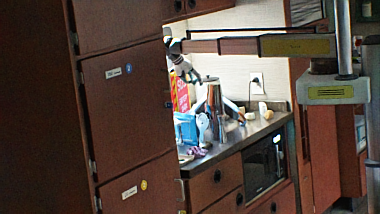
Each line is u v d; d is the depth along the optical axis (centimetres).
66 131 261.5
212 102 343.9
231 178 342.0
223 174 335.8
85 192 263.6
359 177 481.7
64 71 255.2
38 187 275.9
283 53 308.8
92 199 263.5
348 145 479.8
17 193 282.9
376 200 295.3
